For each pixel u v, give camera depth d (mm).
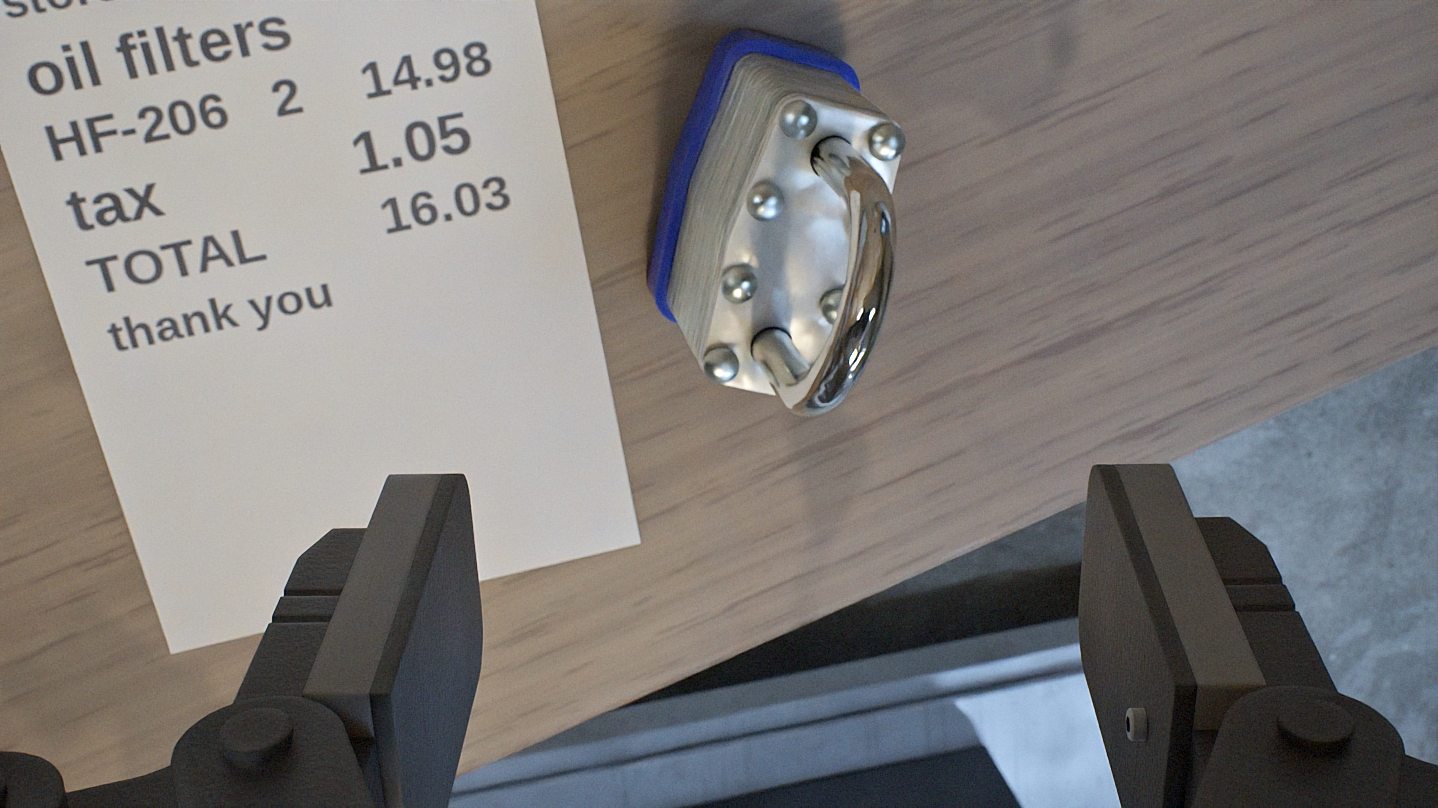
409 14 244
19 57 236
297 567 155
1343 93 278
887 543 294
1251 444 1410
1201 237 283
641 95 256
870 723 1258
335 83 246
